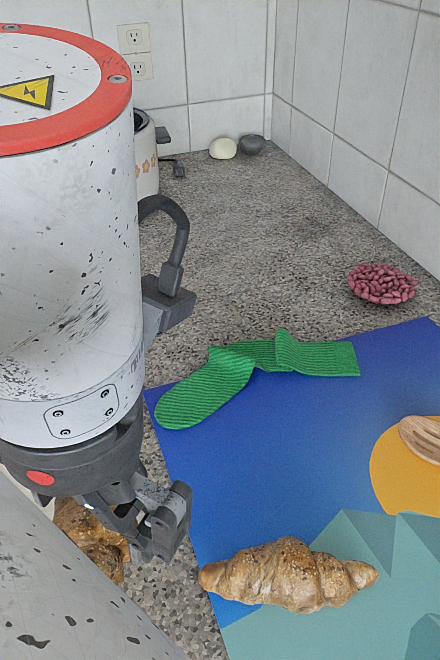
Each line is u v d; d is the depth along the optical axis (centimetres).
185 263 94.8
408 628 47.2
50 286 15.3
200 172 125.2
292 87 123.4
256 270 92.6
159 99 125.4
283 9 118.9
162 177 123.5
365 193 104.6
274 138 138.9
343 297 86.0
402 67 86.2
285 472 60.1
